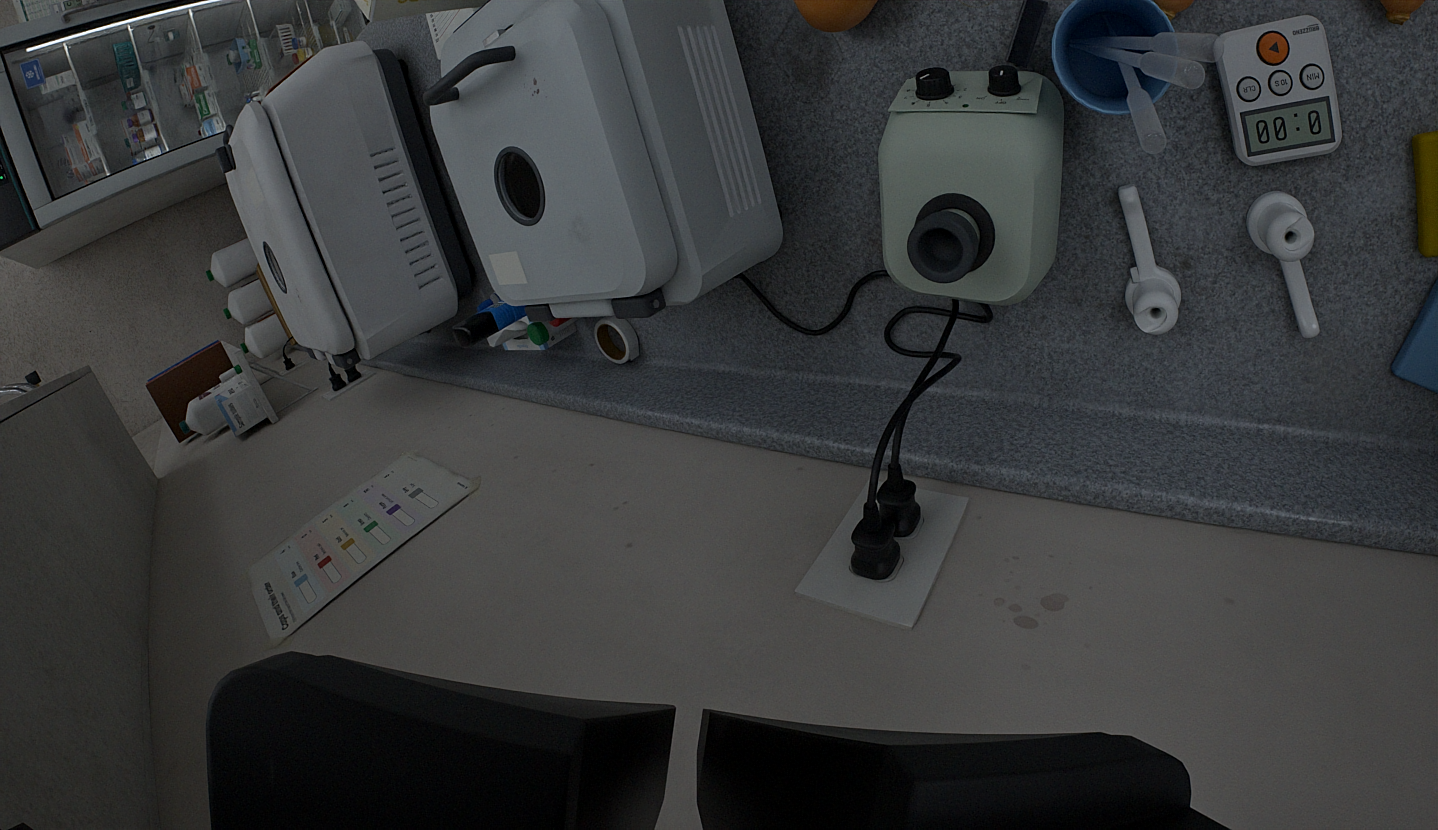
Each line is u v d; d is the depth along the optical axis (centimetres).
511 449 64.9
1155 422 37.7
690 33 36.2
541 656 35.9
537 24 31.1
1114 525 33.2
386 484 64.0
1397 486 23.2
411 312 75.9
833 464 48.1
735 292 57.9
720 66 38.9
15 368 114.7
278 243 63.8
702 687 31.4
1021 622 29.4
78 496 45.6
